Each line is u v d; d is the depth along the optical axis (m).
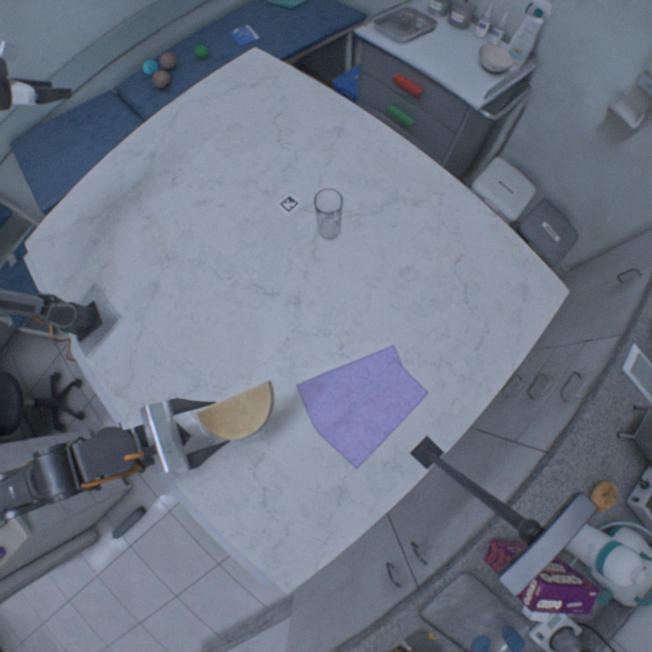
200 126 0.858
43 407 1.557
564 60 0.787
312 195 0.800
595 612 0.549
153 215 0.803
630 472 0.621
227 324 0.744
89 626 1.295
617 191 0.988
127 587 1.360
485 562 0.600
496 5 0.800
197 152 0.838
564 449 0.643
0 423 1.056
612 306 0.891
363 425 0.696
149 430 0.350
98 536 1.412
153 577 1.378
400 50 0.856
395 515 1.073
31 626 1.270
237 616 1.338
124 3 0.882
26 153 0.928
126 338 0.742
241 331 0.741
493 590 0.584
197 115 0.868
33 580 0.928
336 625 0.704
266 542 0.651
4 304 0.454
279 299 0.752
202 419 0.473
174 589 1.366
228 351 0.733
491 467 0.856
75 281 0.775
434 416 0.698
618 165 0.910
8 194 1.111
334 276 0.760
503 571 0.230
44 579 1.347
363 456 0.684
